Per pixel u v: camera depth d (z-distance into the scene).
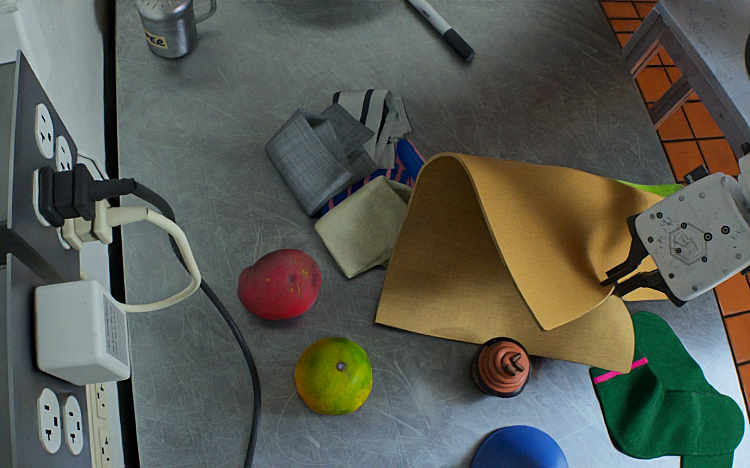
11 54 0.355
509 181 0.595
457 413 0.626
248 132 0.723
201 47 0.762
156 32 0.706
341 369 0.571
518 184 0.598
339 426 0.617
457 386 0.635
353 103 0.714
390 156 0.696
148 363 0.630
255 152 0.715
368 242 0.662
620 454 0.616
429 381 0.636
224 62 0.756
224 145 0.716
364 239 0.662
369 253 0.662
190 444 0.605
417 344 0.648
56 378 0.318
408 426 0.619
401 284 0.648
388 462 0.607
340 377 0.568
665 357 0.651
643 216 0.548
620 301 0.636
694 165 1.756
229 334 0.643
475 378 0.617
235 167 0.707
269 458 0.604
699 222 0.504
